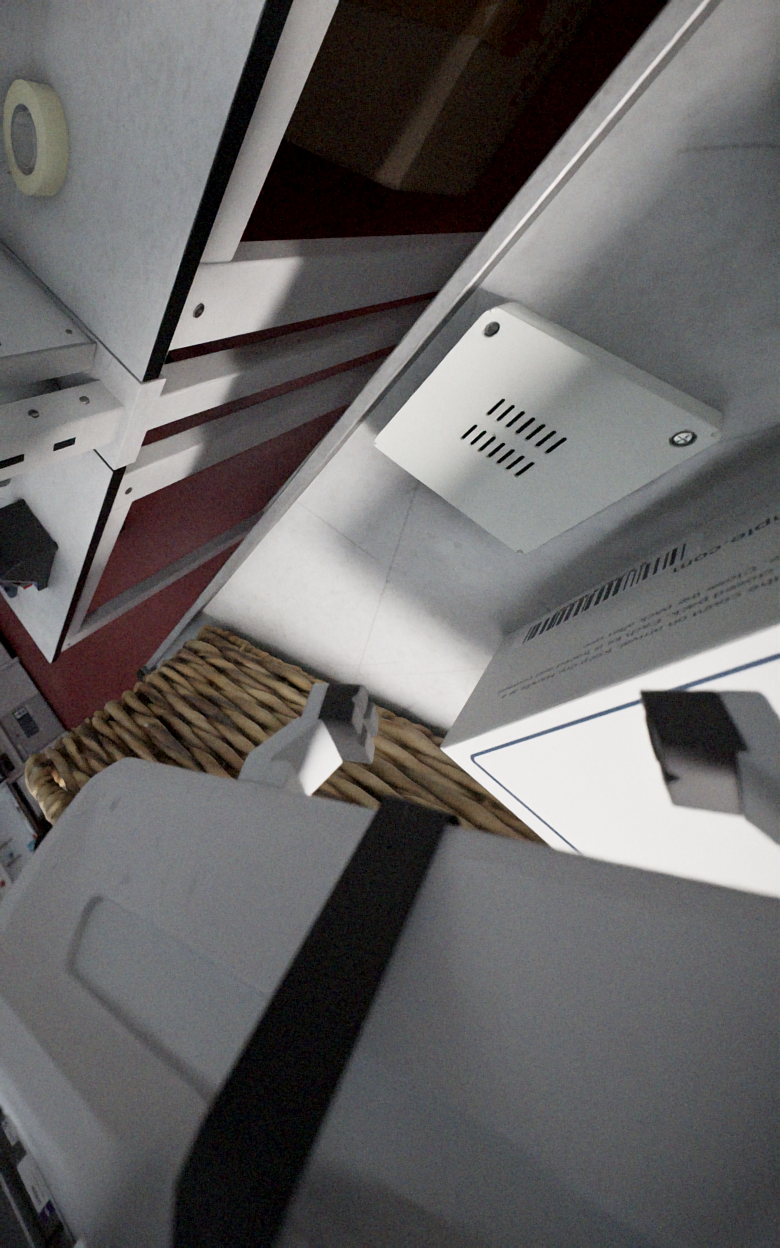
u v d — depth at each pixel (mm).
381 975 58
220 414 1343
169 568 1017
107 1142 56
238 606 431
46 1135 59
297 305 389
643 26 556
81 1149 56
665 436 160
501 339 182
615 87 143
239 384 454
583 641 177
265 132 228
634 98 146
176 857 97
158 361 319
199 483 1550
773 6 126
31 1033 72
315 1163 53
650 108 147
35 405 326
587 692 147
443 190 672
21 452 316
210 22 193
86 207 293
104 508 463
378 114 574
